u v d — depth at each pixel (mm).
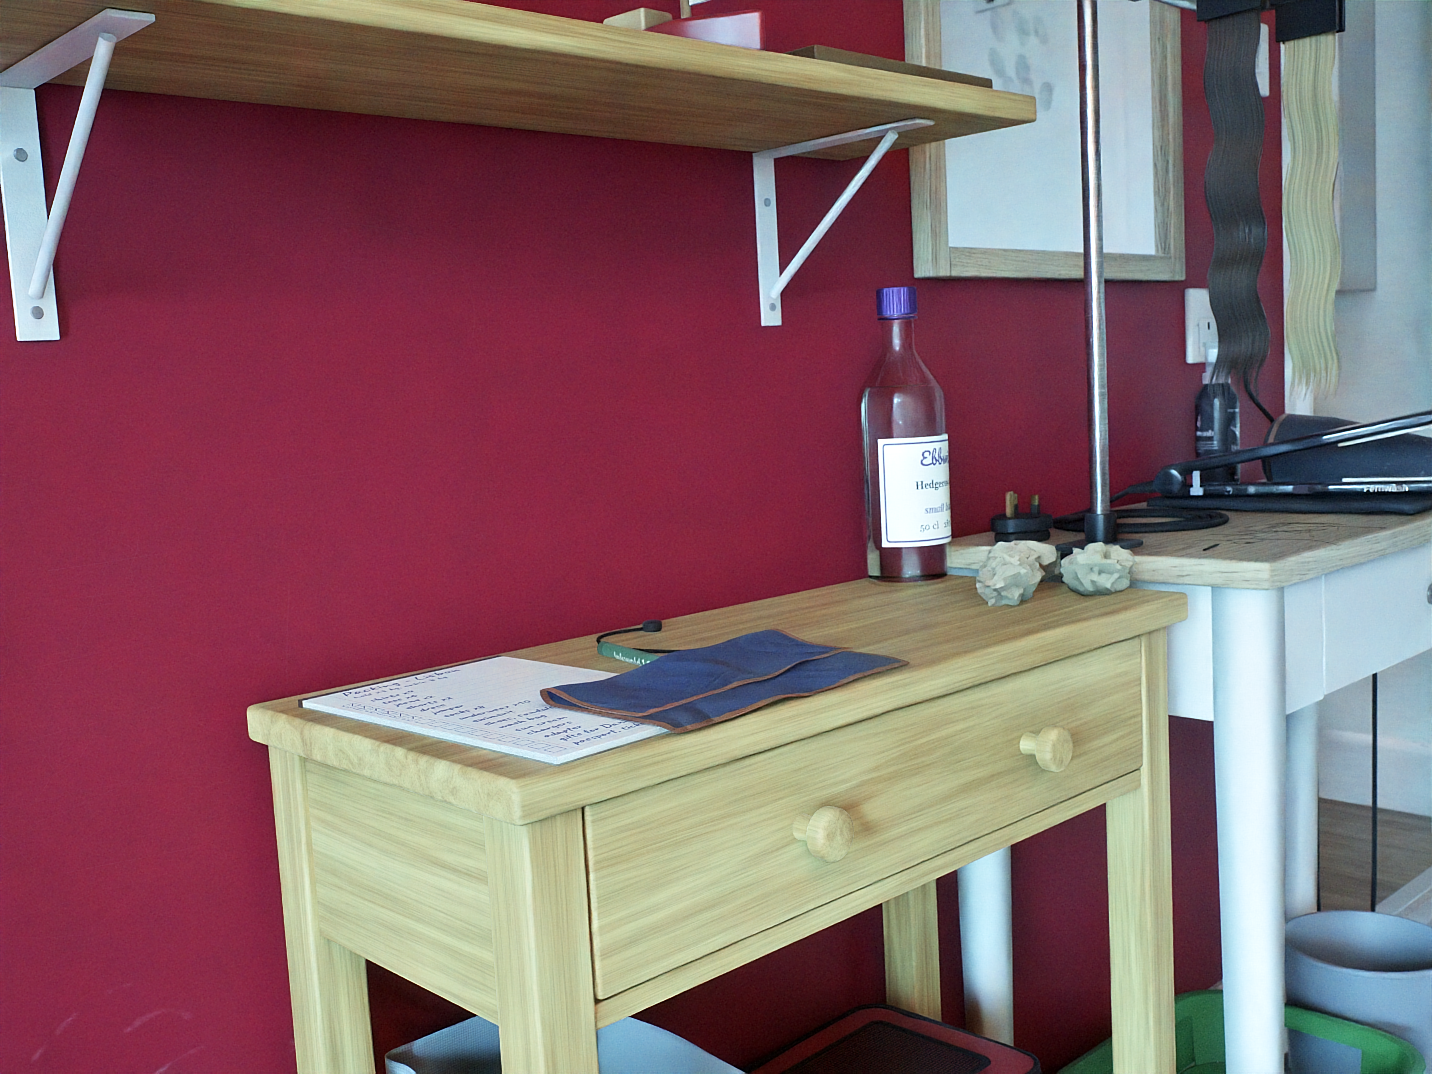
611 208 1059
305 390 897
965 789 905
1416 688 2769
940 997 1376
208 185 849
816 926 819
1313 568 1110
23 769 790
